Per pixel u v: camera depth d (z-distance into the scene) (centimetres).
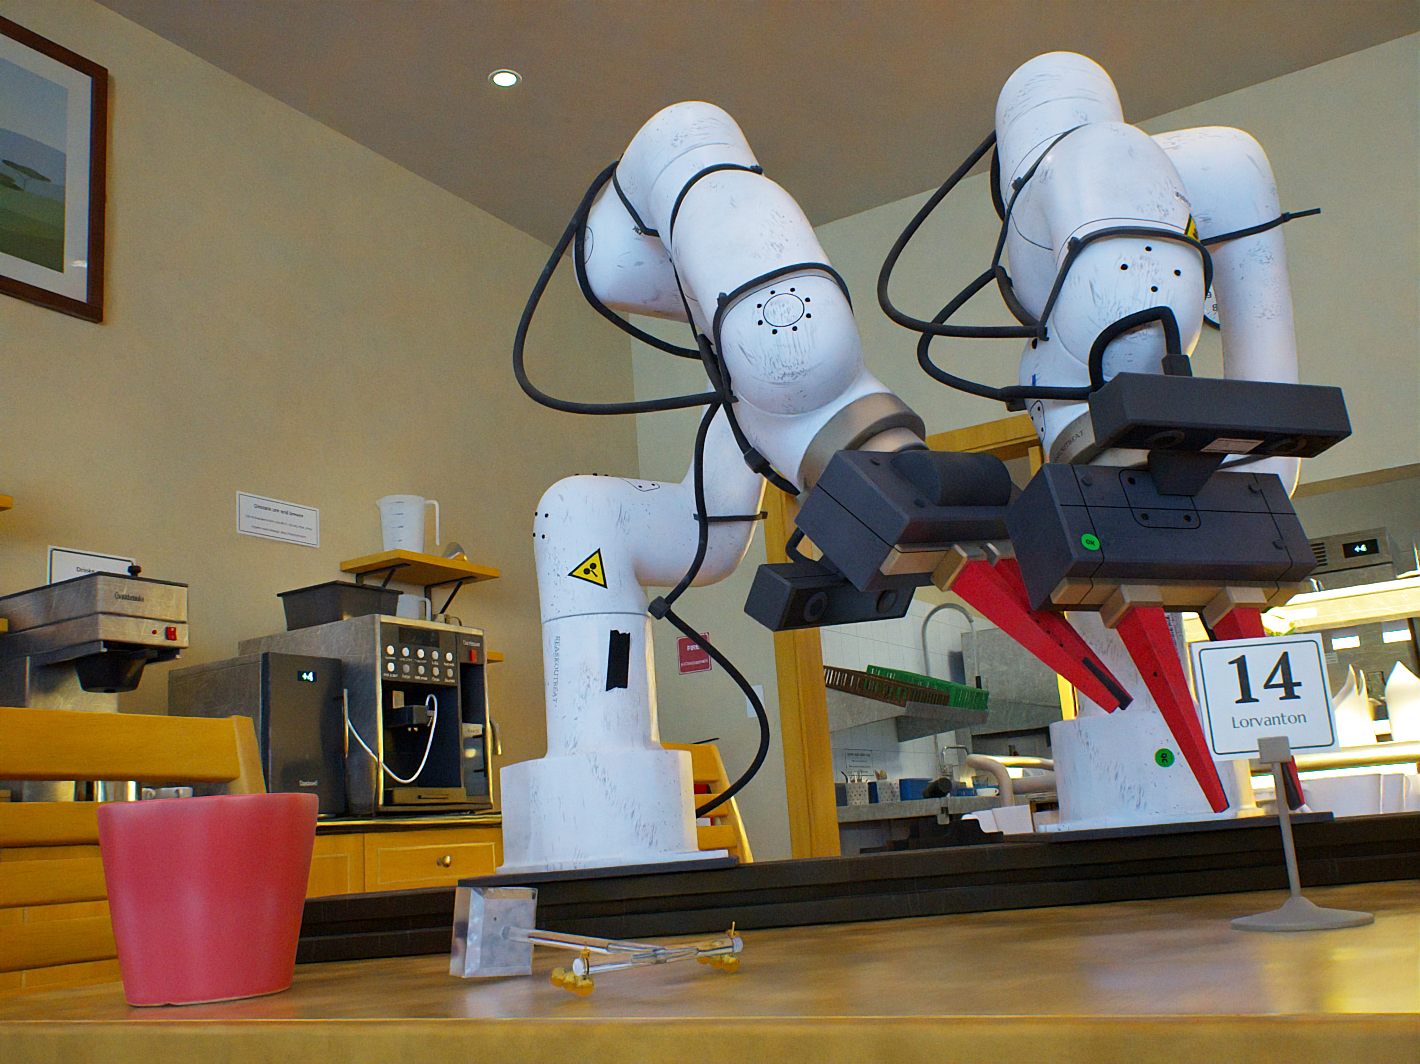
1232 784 91.4
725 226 76.9
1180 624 95.6
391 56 402.9
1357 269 431.3
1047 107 83.2
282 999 63.5
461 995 58.6
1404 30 430.6
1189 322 68.5
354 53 400.1
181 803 64.4
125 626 281.4
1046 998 42.8
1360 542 645.0
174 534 360.0
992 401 488.4
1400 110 431.5
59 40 355.7
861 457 70.6
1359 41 434.9
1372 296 427.9
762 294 73.8
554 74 418.7
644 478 562.5
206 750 148.4
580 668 94.9
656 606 97.7
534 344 515.6
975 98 451.2
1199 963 49.1
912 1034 39.9
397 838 324.7
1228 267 91.2
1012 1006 41.5
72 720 137.8
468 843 345.3
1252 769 240.2
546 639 97.2
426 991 61.8
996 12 404.3
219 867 64.7
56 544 330.0
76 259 347.5
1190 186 89.4
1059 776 95.5
